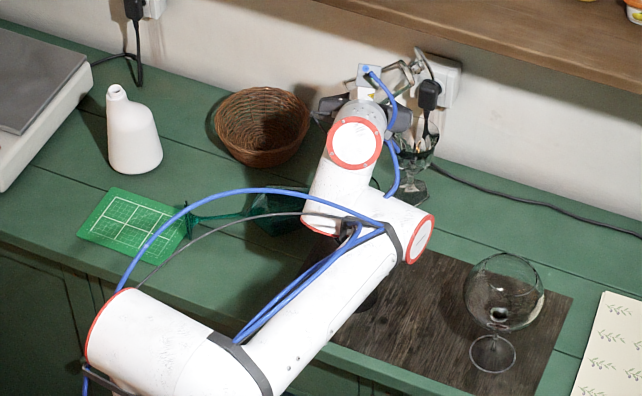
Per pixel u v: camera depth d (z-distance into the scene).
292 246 2.266
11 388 2.860
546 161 2.316
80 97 2.495
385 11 1.891
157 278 2.222
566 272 2.224
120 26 2.566
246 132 2.449
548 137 2.271
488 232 2.283
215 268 2.235
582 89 2.157
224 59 2.500
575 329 2.139
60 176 2.386
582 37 1.841
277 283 2.212
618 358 2.085
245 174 2.384
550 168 2.325
